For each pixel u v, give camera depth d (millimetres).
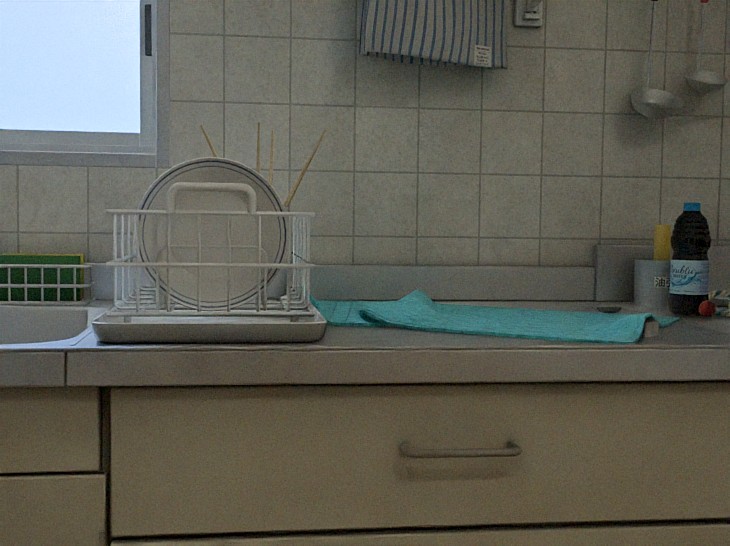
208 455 997
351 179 1575
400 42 1455
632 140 1635
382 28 1436
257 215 1027
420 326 1169
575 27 1609
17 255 1434
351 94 1566
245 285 1069
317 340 1040
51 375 950
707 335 1158
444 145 1592
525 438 1042
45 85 1612
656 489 1067
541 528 1057
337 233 1577
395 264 1594
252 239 1079
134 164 1527
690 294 1396
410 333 1136
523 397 1039
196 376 969
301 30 1549
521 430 1041
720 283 1655
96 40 1618
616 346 1027
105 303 1470
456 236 1605
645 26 1626
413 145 1585
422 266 1589
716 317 1381
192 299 1059
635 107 1564
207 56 1531
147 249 1050
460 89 1590
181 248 1047
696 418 1068
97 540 987
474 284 1601
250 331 1018
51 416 973
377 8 1430
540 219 1622
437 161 1592
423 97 1582
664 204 1650
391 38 1447
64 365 952
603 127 1627
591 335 1107
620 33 1621
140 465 988
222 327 1013
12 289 1439
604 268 1625
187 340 1013
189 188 1013
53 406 973
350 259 1583
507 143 1606
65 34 1611
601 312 1433
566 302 1601
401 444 1024
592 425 1052
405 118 1580
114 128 1631
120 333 1000
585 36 1613
